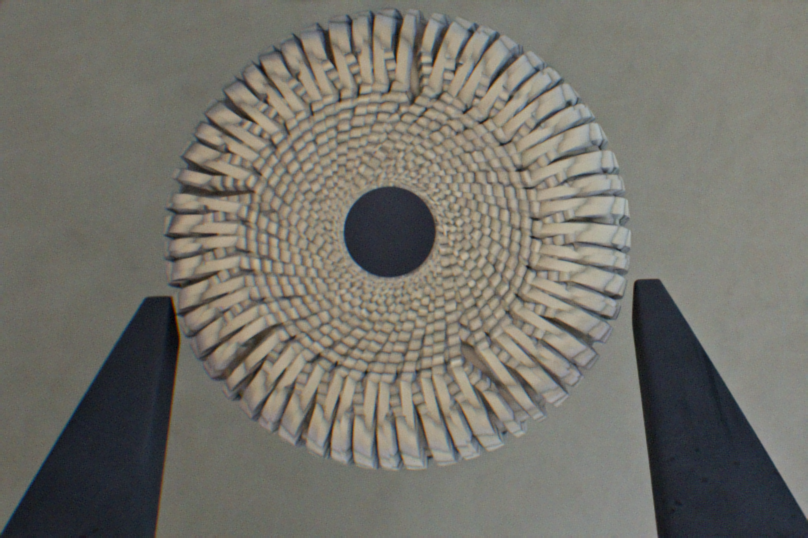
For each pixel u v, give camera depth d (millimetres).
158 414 291
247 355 290
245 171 290
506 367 291
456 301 290
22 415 671
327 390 289
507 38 305
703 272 697
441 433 291
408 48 292
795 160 711
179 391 676
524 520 670
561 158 297
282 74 292
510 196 291
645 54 719
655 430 288
